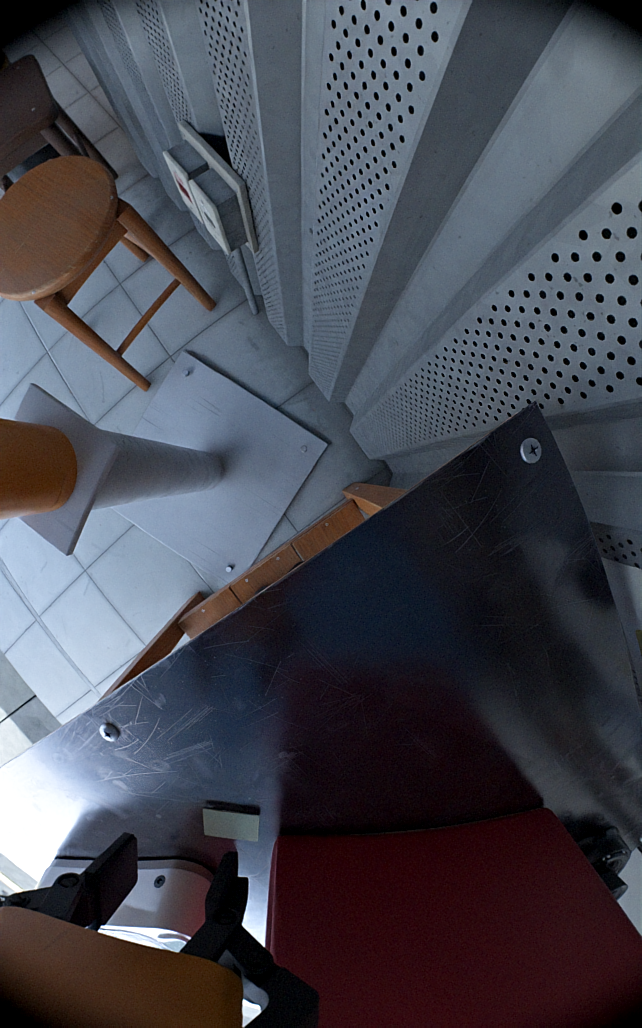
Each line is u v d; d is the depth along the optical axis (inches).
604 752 9.25
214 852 8.43
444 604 7.53
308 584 7.18
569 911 5.33
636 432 6.90
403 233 8.49
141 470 16.29
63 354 31.13
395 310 13.80
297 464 35.18
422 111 4.31
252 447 34.51
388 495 18.58
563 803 9.52
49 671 36.84
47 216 14.17
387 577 7.31
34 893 2.80
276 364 33.80
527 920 5.34
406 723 8.01
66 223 14.47
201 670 7.30
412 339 14.40
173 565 36.18
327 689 7.63
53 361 31.11
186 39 6.71
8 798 7.60
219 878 4.09
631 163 2.55
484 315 7.74
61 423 10.84
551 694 8.37
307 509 36.50
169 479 20.42
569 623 8.01
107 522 34.74
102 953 2.01
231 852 4.89
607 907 5.14
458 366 10.51
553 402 7.62
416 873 7.13
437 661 7.77
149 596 36.49
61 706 37.79
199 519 35.18
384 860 7.58
